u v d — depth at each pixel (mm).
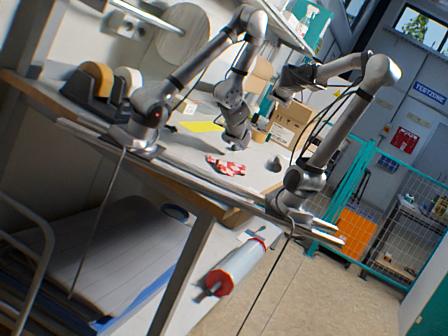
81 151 1237
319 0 2847
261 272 2226
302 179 837
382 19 5493
